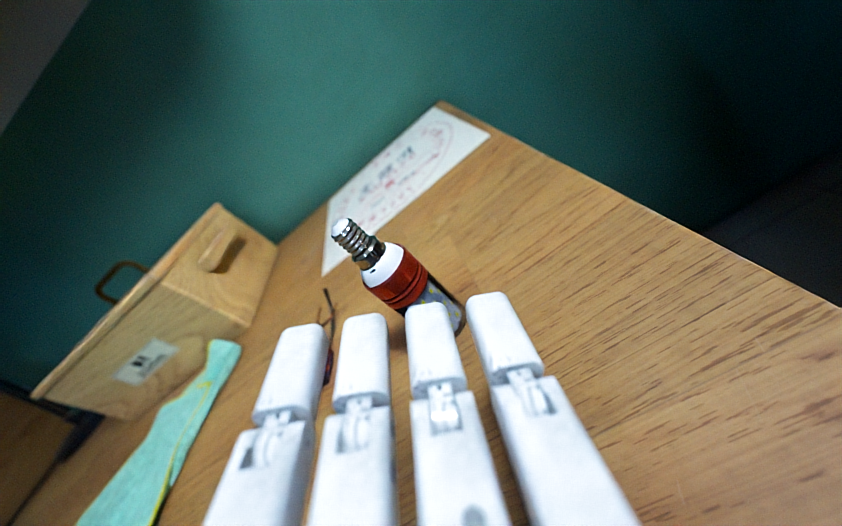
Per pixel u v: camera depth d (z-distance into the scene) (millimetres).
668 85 607
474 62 521
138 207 553
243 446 67
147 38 429
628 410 114
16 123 455
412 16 470
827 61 641
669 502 94
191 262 418
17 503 633
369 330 89
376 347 84
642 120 639
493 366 75
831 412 86
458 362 78
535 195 222
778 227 765
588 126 625
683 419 103
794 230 741
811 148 767
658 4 523
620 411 115
